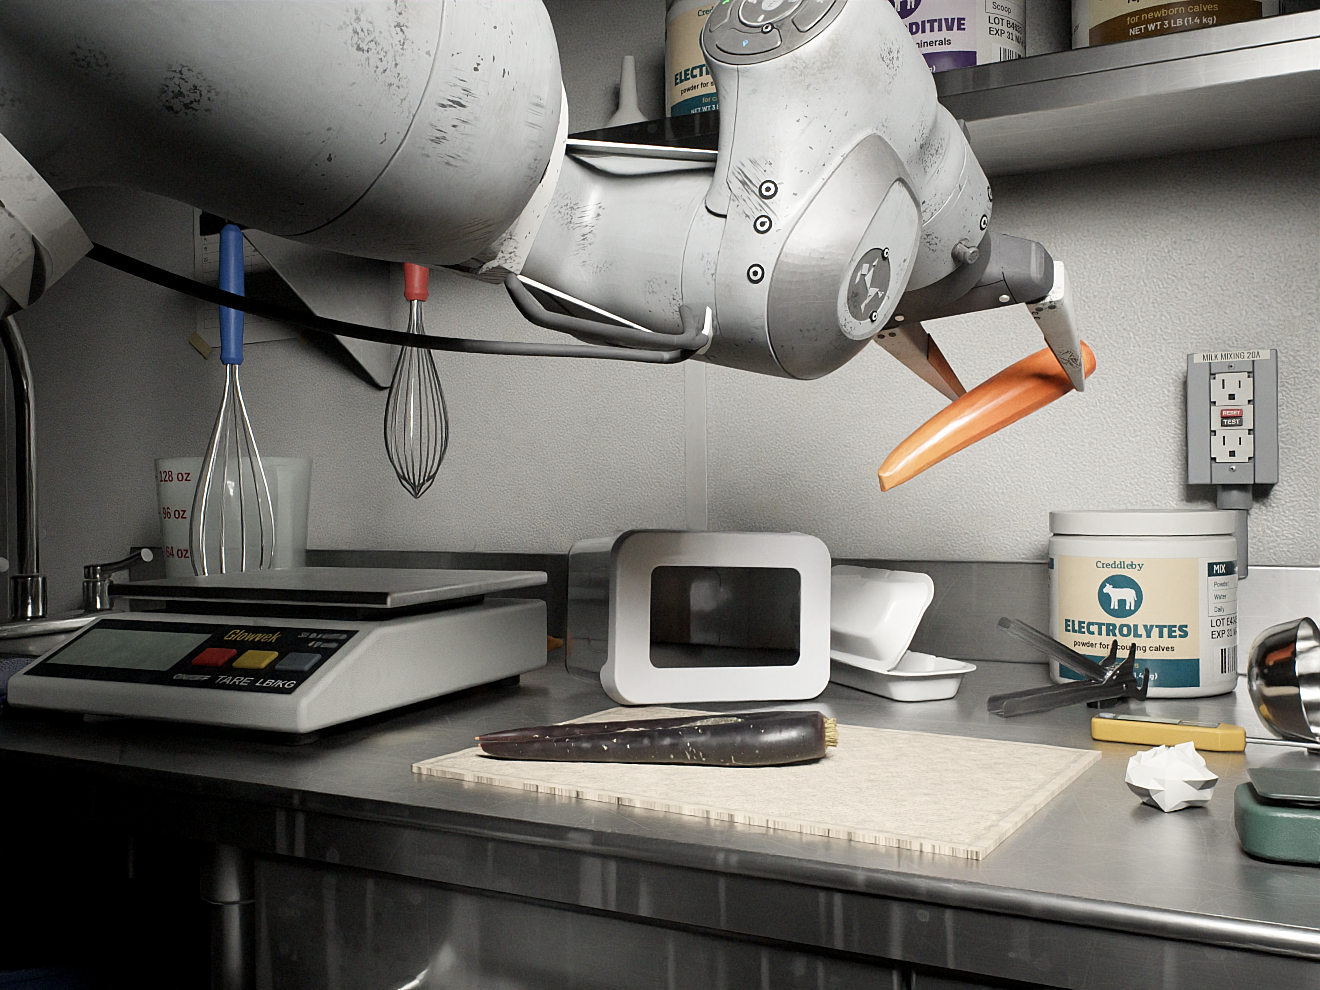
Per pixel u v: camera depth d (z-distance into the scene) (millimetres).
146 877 1796
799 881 573
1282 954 483
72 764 807
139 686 883
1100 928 514
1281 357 1106
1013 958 531
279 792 723
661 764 755
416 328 1172
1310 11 846
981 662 1203
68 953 1495
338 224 358
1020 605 1192
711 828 627
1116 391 1171
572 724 807
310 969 729
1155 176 1153
